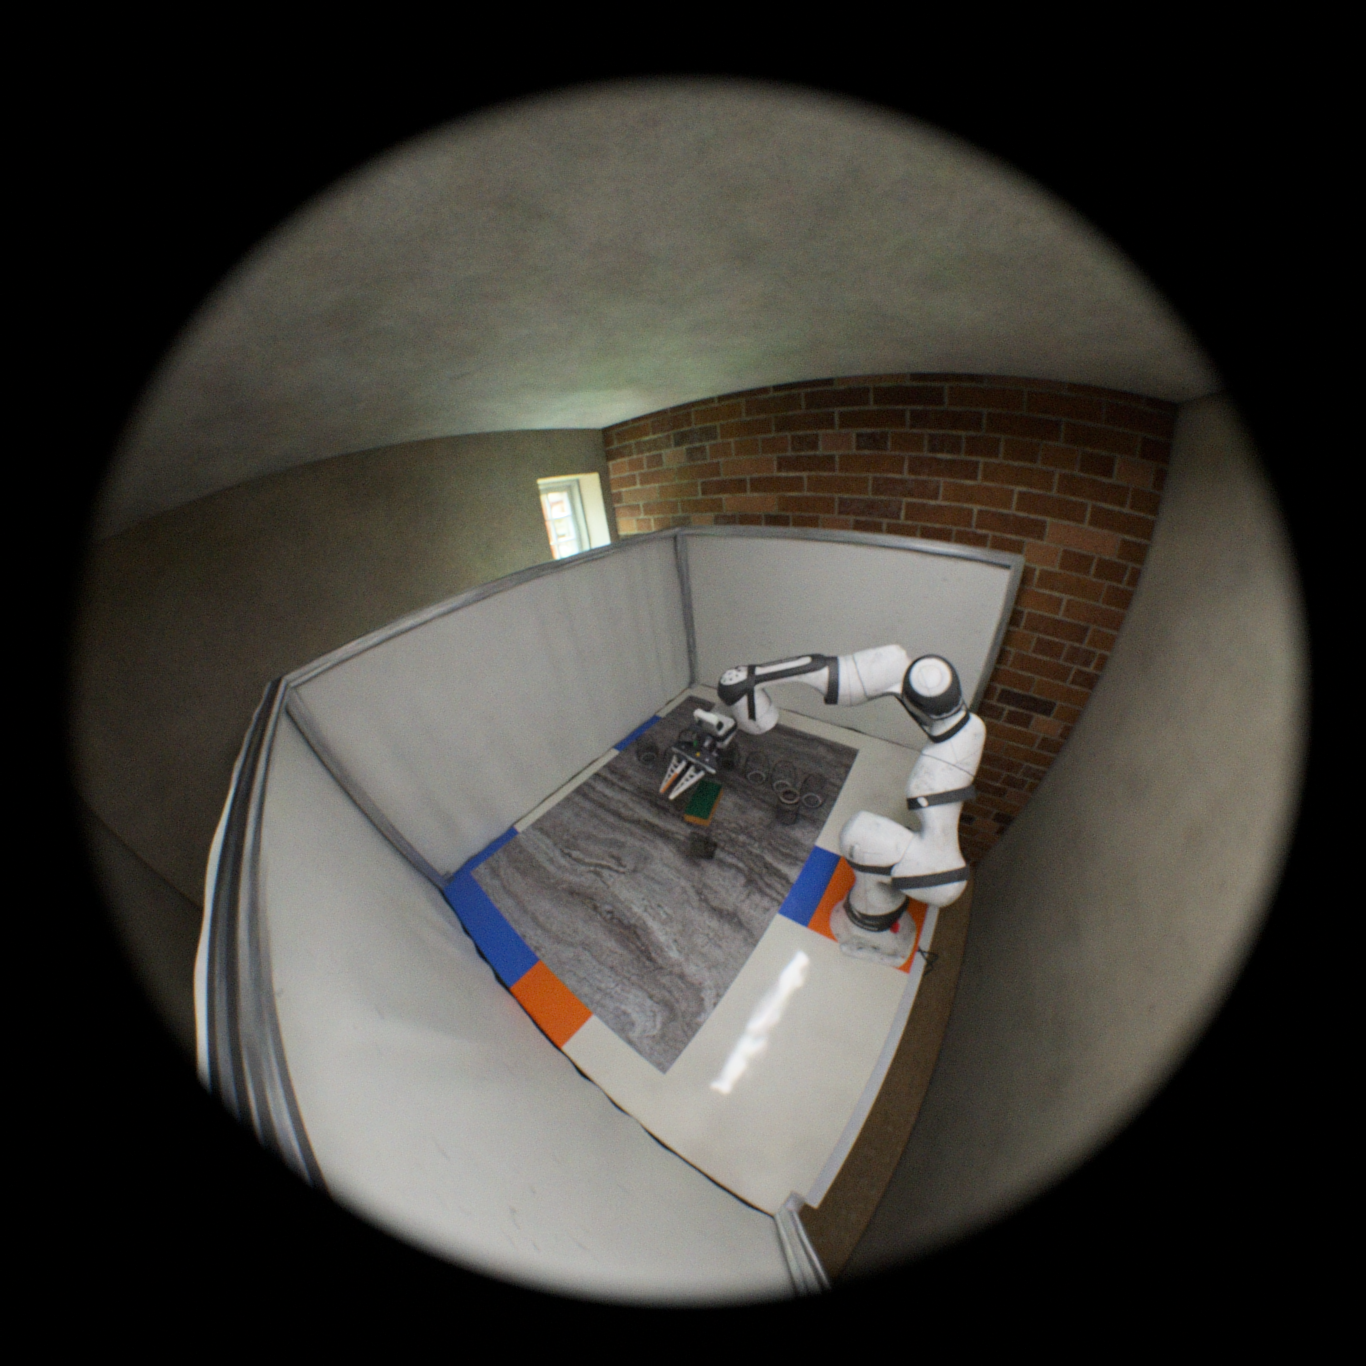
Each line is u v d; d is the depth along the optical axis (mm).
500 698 978
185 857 489
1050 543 723
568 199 169
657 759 1342
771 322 512
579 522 1769
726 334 573
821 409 938
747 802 1121
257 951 105
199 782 546
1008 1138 278
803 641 1319
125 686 342
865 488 1003
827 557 1100
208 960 77
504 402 802
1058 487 637
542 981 671
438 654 791
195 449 262
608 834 1059
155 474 226
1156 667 487
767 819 1053
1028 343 378
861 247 251
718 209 206
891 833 548
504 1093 245
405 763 773
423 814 837
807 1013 573
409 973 331
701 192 179
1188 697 366
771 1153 343
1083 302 195
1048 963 547
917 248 226
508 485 1228
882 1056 463
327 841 380
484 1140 155
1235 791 211
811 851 933
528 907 846
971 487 801
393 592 1004
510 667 977
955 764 507
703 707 1608
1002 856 1139
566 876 933
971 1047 634
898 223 190
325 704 584
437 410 696
